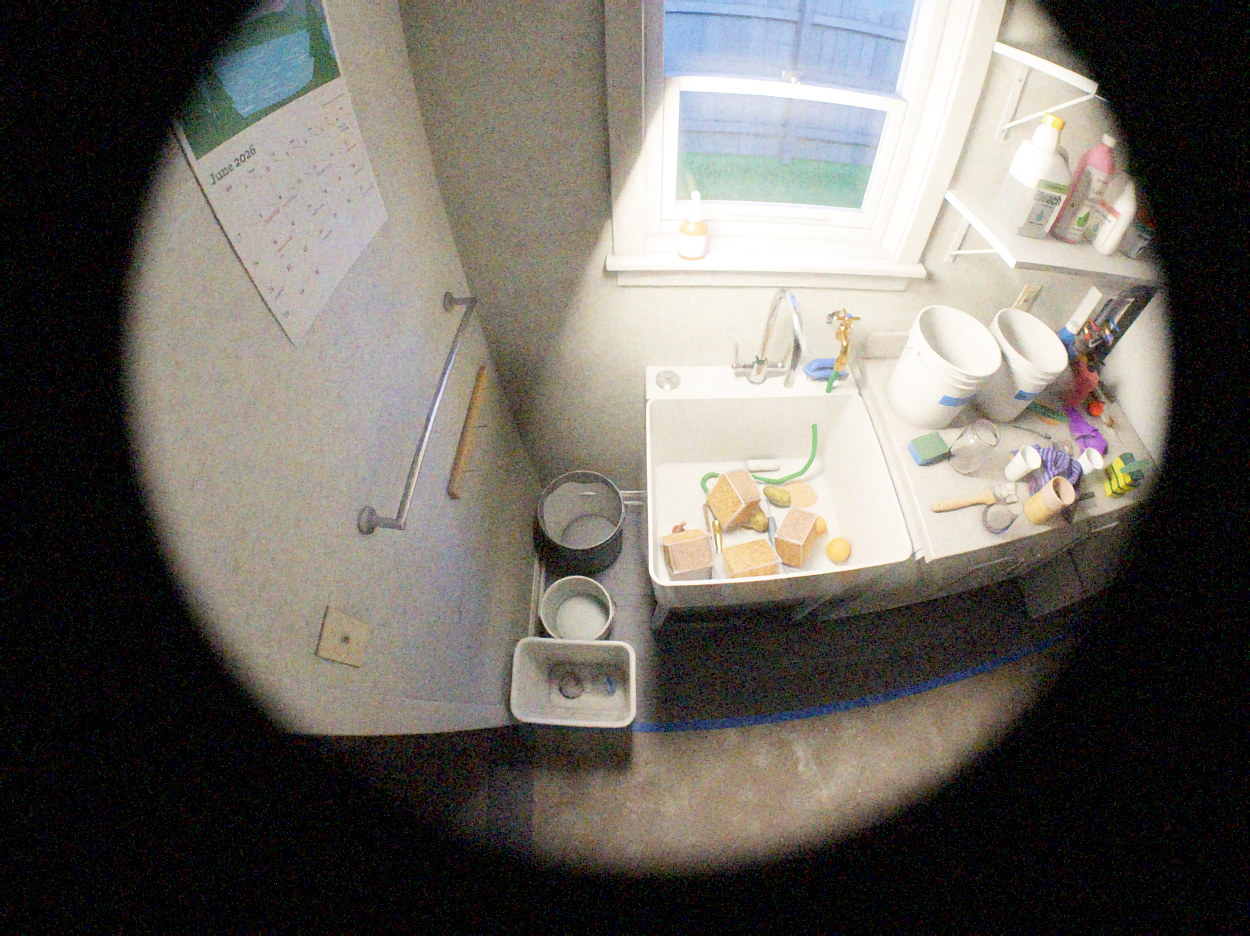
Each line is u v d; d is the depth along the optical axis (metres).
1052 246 0.685
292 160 0.402
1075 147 0.704
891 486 0.965
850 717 1.212
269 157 0.364
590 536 1.759
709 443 1.303
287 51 0.351
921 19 0.653
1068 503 0.727
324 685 0.394
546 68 0.677
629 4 0.588
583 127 0.763
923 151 0.794
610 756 1.163
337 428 0.521
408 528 0.694
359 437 0.574
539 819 0.989
